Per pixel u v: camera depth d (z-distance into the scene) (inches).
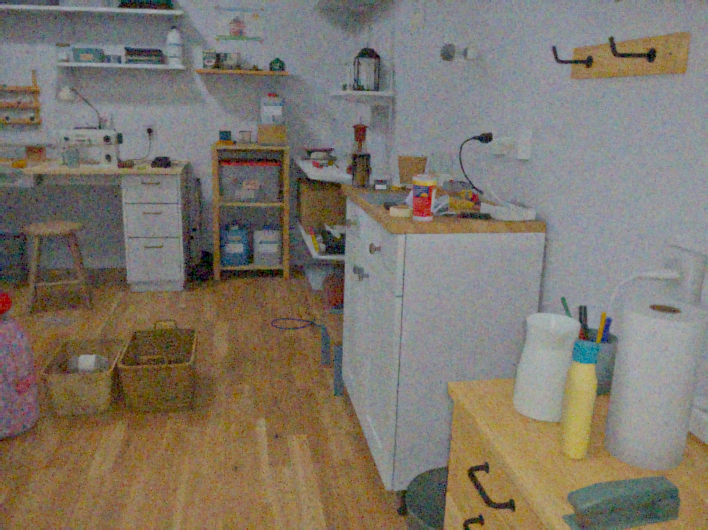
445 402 65.41
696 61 41.94
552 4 61.25
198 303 141.23
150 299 143.03
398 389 64.13
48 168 137.78
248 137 161.89
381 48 134.27
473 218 63.39
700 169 41.87
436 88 97.83
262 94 164.71
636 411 33.04
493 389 42.64
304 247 176.89
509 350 65.22
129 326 125.61
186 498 71.60
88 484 73.47
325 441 84.90
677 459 33.47
